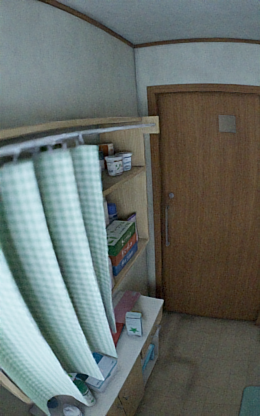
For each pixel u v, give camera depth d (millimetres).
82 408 725
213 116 1513
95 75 1070
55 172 413
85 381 820
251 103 1365
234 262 1859
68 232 460
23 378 395
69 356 512
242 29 976
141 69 1519
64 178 416
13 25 518
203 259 1964
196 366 1624
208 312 2160
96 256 618
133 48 1462
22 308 298
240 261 1834
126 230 1082
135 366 1064
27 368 402
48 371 405
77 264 489
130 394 1037
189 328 2078
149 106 1607
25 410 640
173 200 1874
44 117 793
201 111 1532
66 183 419
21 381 379
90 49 982
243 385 1314
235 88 1323
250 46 1151
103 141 1192
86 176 515
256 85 1260
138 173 1085
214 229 1827
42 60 709
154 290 2241
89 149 486
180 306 2262
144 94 1591
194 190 1777
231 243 1811
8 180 325
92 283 501
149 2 762
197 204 1808
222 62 1287
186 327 2096
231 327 1989
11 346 368
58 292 400
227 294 1999
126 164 1075
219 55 1272
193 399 1299
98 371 505
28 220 348
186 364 1663
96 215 557
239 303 1984
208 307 2137
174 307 2297
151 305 1420
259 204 1608
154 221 1946
